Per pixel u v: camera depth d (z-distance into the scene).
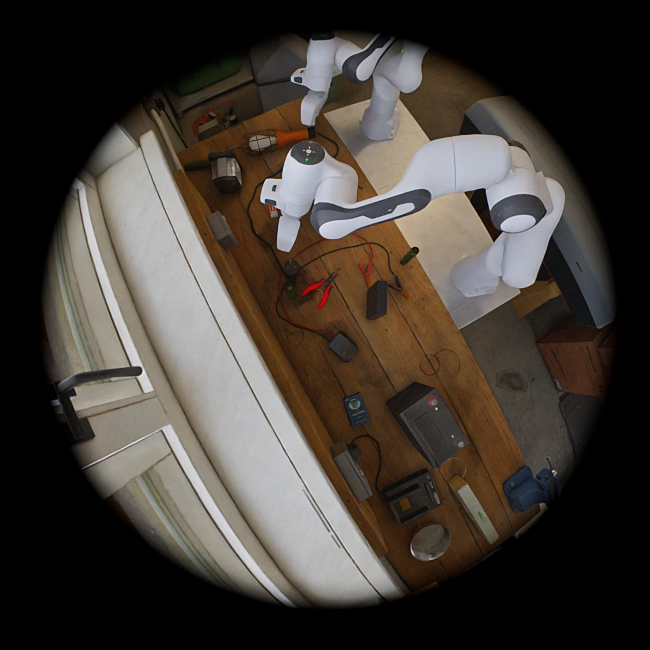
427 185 0.462
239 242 0.872
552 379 1.796
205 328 0.491
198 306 0.495
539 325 1.840
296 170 0.504
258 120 0.930
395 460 0.819
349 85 1.993
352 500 0.611
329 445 0.706
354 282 0.877
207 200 0.883
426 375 0.854
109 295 0.435
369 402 0.835
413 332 0.868
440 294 1.052
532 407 1.768
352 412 0.814
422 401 0.691
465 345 0.872
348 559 0.455
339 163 0.538
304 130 0.868
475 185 0.456
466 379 0.859
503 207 0.462
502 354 1.800
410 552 0.785
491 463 0.832
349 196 0.539
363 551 0.458
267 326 0.778
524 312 1.757
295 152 0.491
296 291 0.863
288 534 0.456
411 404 0.694
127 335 0.429
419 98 2.016
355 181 0.564
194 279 0.500
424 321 0.874
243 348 0.491
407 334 0.866
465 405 0.849
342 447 0.674
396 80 0.783
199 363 0.483
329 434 0.819
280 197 0.608
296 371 0.835
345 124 1.120
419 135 1.134
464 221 1.095
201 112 1.899
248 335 0.497
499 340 1.810
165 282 0.497
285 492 0.465
